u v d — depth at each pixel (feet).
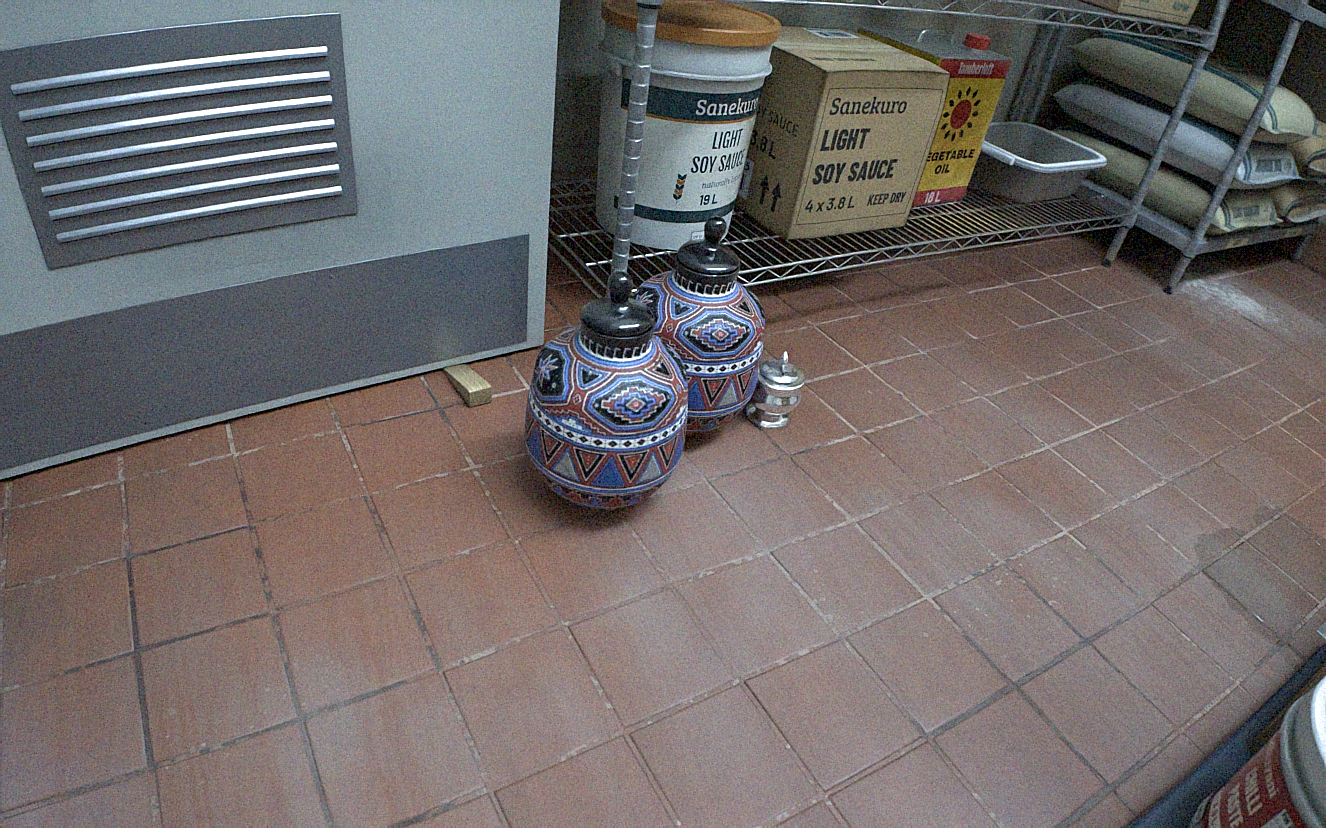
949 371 4.814
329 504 3.455
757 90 4.089
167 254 3.143
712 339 3.479
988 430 4.359
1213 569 3.651
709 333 3.474
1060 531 3.765
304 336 3.716
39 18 2.384
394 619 3.012
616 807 2.530
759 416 4.184
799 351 4.804
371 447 3.763
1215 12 5.002
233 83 2.860
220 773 2.472
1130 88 6.114
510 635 3.008
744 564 3.407
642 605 3.177
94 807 2.326
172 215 3.042
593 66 4.826
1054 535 3.743
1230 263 6.986
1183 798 2.202
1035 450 4.267
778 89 4.458
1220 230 5.846
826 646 3.105
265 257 3.380
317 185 3.295
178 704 2.640
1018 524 3.772
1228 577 3.616
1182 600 3.468
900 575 3.440
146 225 3.003
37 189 2.711
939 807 2.616
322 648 2.881
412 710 2.724
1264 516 4.017
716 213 4.465
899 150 4.686
